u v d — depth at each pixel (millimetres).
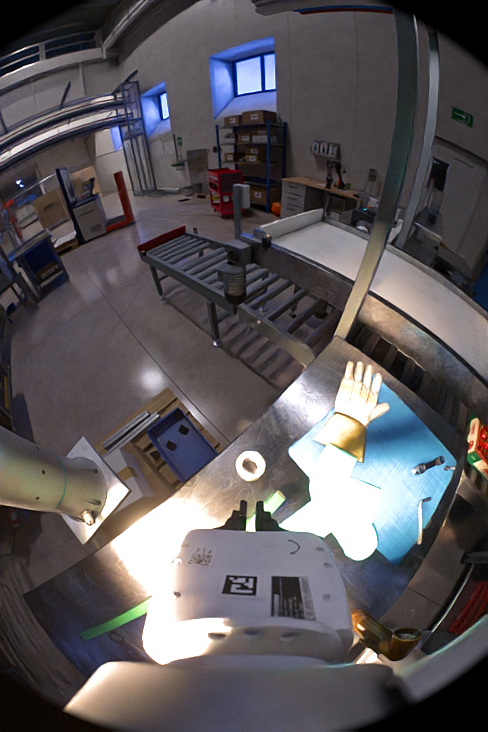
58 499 250
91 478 357
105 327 1856
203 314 1860
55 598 190
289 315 1798
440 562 554
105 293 2200
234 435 1250
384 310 521
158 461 1034
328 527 324
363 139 1679
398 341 535
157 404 1229
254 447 448
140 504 744
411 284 627
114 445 1081
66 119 2253
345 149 1991
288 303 1159
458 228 1549
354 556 280
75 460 365
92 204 2923
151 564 299
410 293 593
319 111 1703
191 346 1658
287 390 523
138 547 320
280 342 1050
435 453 378
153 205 4529
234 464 429
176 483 1090
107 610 210
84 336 1811
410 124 145
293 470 413
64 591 213
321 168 2508
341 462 400
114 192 8121
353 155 1986
